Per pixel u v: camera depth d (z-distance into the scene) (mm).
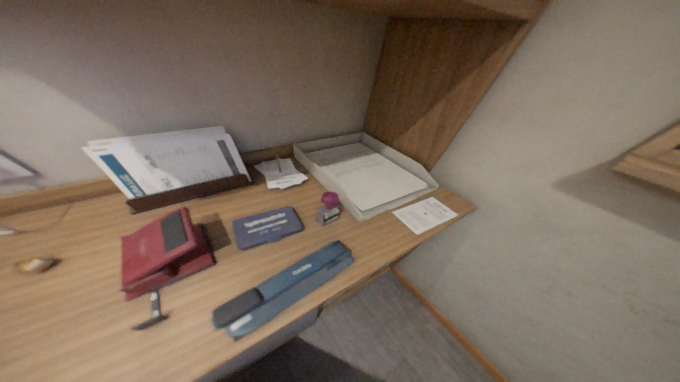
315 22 389
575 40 288
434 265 757
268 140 536
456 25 360
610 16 258
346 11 402
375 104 598
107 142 352
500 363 695
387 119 585
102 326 246
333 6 364
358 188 480
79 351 227
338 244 329
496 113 400
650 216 301
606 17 261
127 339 239
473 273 621
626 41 257
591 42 278
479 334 719
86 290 276
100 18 262
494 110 400
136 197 364
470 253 598
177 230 282
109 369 218
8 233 323
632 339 379
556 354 515
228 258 331
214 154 418
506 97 377
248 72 394
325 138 612
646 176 245
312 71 457
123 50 292
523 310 537
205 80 368
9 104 276
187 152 391
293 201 452
